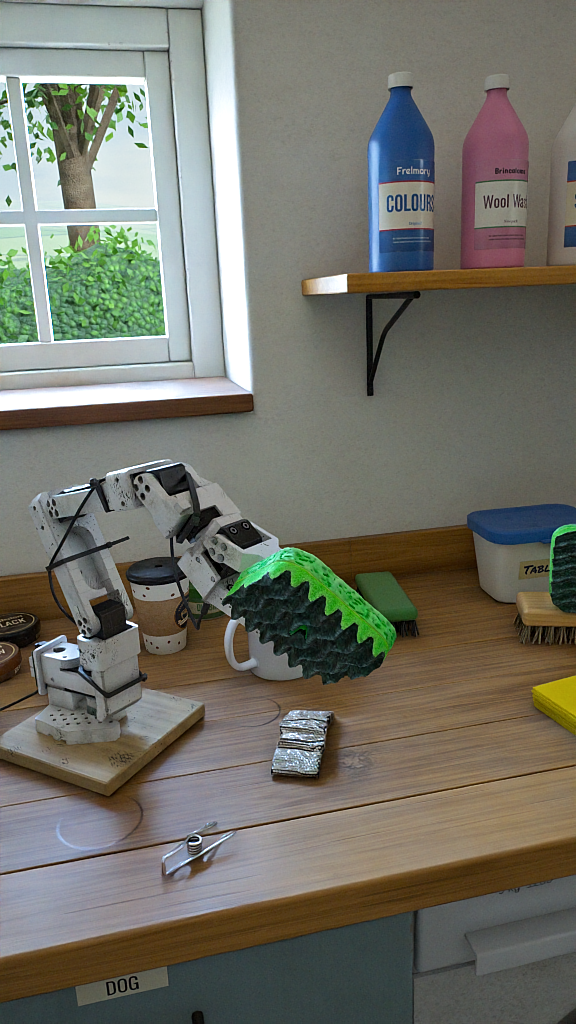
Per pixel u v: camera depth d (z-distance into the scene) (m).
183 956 0.562
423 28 1.029
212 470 1.119
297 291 1.080
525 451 1.229
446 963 0.701
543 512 1.134
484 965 0.677
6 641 0.997
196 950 0.563
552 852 0.619
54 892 0.587
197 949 0.563
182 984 0.607
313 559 0.512
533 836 0.625
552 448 1.239
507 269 0.909
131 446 1.083
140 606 0.957
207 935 0.562
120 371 1.303
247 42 0.984
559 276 0.926
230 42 0.990
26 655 0.991
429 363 1.153
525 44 1.065
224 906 0.566
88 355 1.303
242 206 1.040
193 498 0.609
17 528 1.076
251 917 0.567
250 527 0.604
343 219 1.069
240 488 1.136
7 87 1.182
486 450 1.212
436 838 0.627
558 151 0.998
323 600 0.505
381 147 0.927
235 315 1.172
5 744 0.759
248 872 0.599
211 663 0.947
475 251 0.989
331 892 0.579
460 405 1.182
